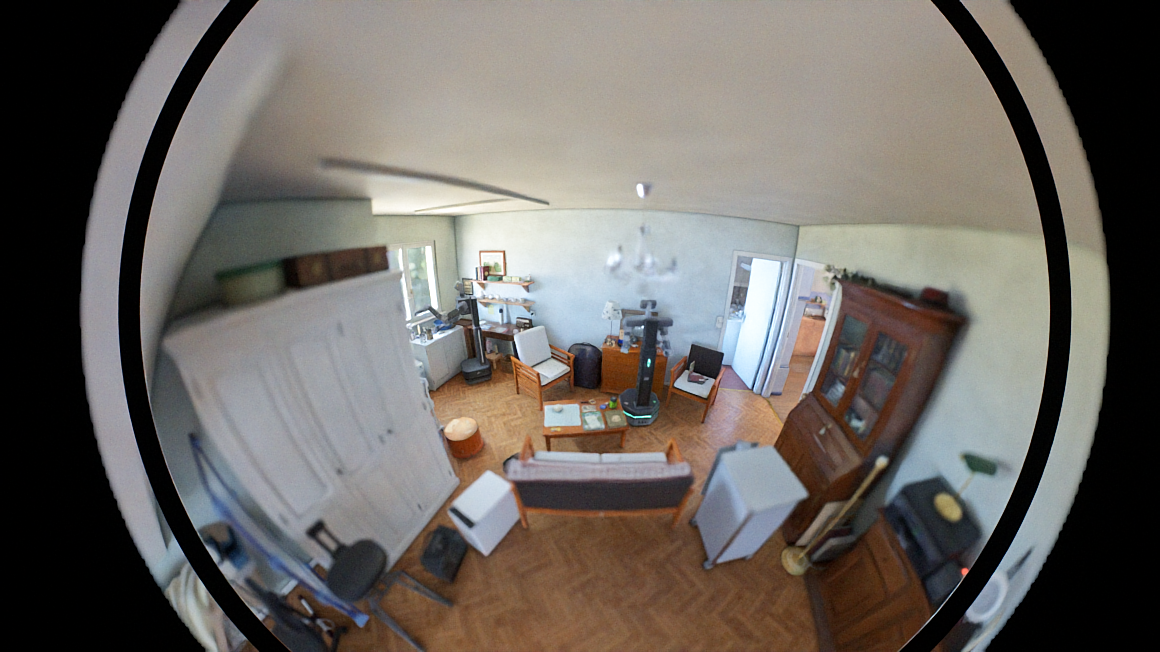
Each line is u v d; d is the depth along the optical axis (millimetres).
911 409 847
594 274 3516
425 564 1023
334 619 520
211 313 426
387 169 898
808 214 1737
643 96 490
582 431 2365
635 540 1545
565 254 3535
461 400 3134
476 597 1035
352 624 558
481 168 1129
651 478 1347
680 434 2707
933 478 558
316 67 200
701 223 2971
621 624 954
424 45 259
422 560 1020
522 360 3205
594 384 3578
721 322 3228
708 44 282
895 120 274
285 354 699
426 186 1389
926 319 739
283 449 629
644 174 1285
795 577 1028
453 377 3651
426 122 549
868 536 700
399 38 225
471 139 735
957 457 489
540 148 892
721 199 1800
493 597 1060
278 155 419
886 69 172
